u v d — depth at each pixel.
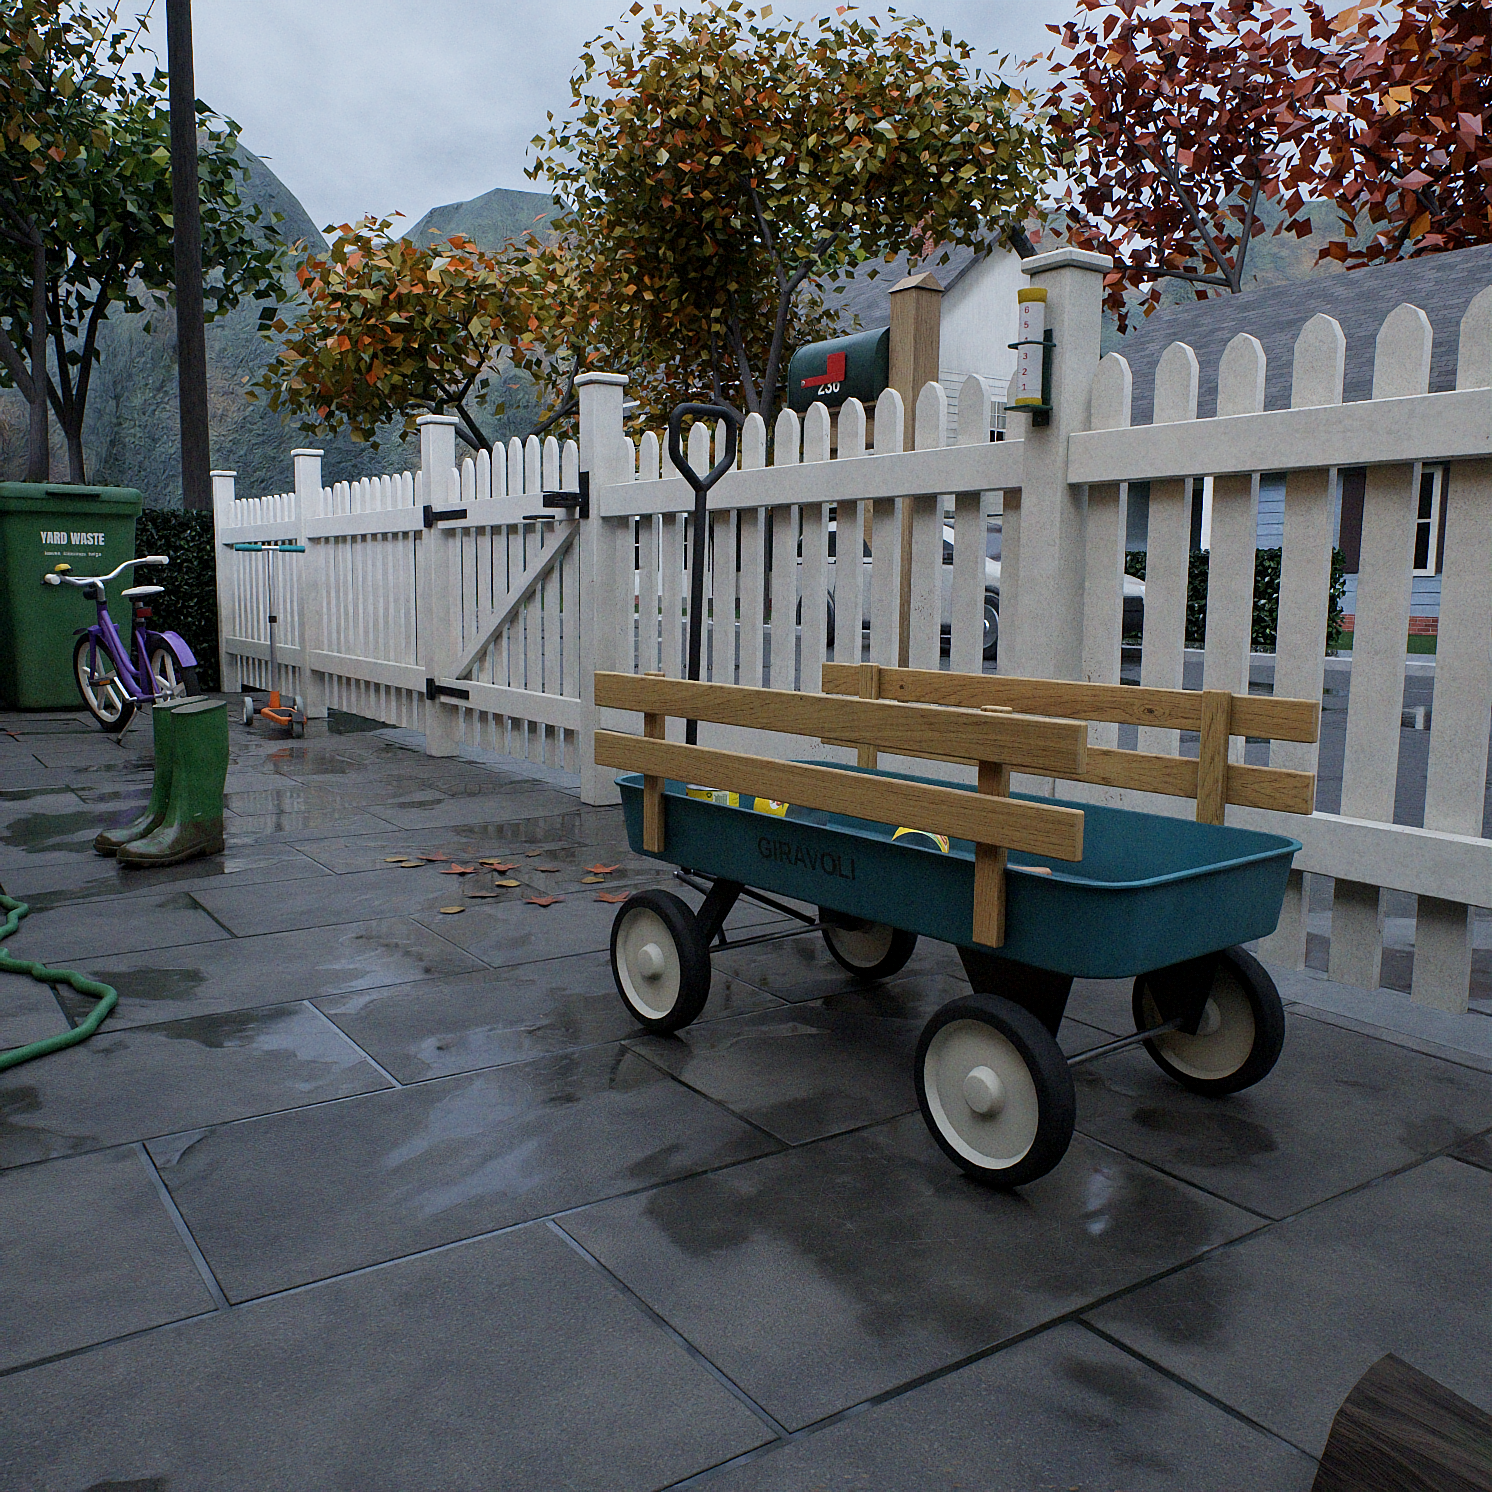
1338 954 1.927
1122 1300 1.174
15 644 5.925
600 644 3.657
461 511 4.384
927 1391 1.039
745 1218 1.318
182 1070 1.693
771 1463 0.952
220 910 2.506
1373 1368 0.929
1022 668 2.336
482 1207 1.334
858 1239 1.278
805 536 2.916
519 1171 1.416
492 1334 1.110
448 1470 0.940
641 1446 0.968
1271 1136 1.530
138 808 3.591
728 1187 1.385
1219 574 2.054
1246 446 1.960
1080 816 1.265
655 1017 1.845
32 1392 1.024
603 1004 1.978
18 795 3.780
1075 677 2.315
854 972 2.118
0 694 6.748
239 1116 1.551
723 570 3.192
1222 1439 0.985
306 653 5.896
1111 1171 1.434
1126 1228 1.306
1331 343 1.881
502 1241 1.267
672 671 3.417
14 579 5.853
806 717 1.549
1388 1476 0.876
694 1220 1.312
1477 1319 1.150
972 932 1.423
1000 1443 0.977
